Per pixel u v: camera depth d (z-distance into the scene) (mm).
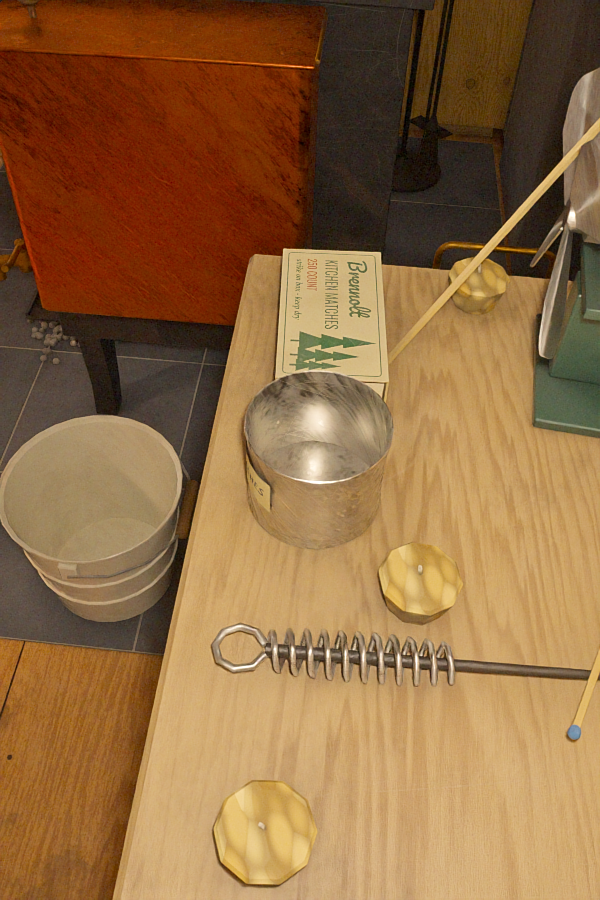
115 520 1333
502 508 458
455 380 522
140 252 984
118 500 1308
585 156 386
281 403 448
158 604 1244
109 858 1017
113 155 885
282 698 384
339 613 414
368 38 922
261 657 383
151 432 1181
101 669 1179
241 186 901
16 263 1093
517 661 400
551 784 362
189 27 836
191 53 799
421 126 2000
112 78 818
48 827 1038
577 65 1335
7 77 826
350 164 1047
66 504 1269
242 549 436
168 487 1215
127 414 1487
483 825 350
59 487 1240
